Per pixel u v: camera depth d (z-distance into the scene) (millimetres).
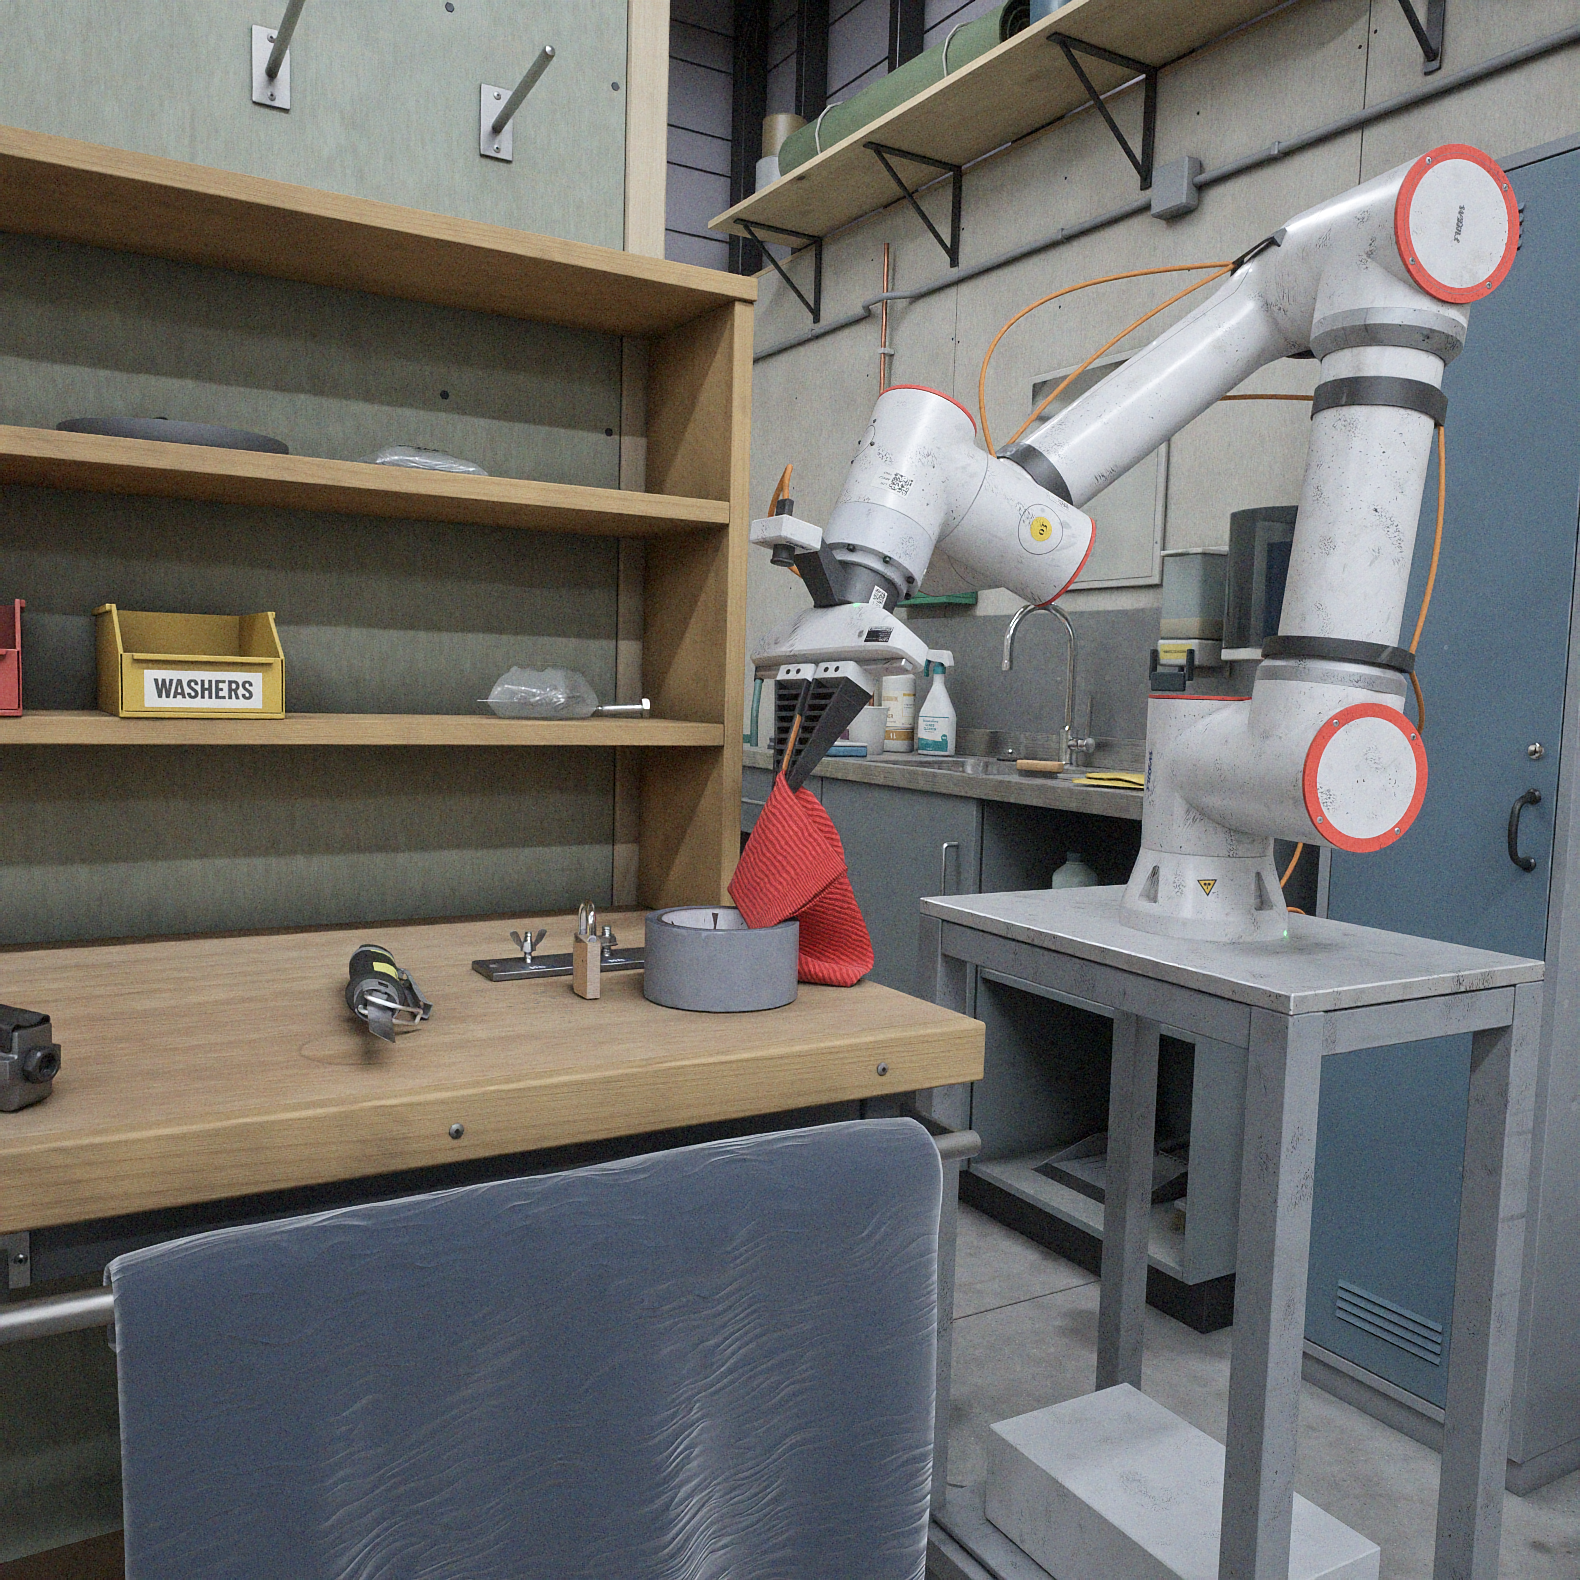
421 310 1126
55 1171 591
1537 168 1771
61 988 874
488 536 1172
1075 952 1172
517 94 1086
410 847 1161
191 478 923
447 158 1126
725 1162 713
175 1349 568
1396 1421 1997
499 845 1201
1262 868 1196
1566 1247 1837
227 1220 664
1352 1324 2047
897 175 3435
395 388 1121
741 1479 715
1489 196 1034
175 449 887
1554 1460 1872
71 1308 562
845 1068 802
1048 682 3268
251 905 1099
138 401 1025
